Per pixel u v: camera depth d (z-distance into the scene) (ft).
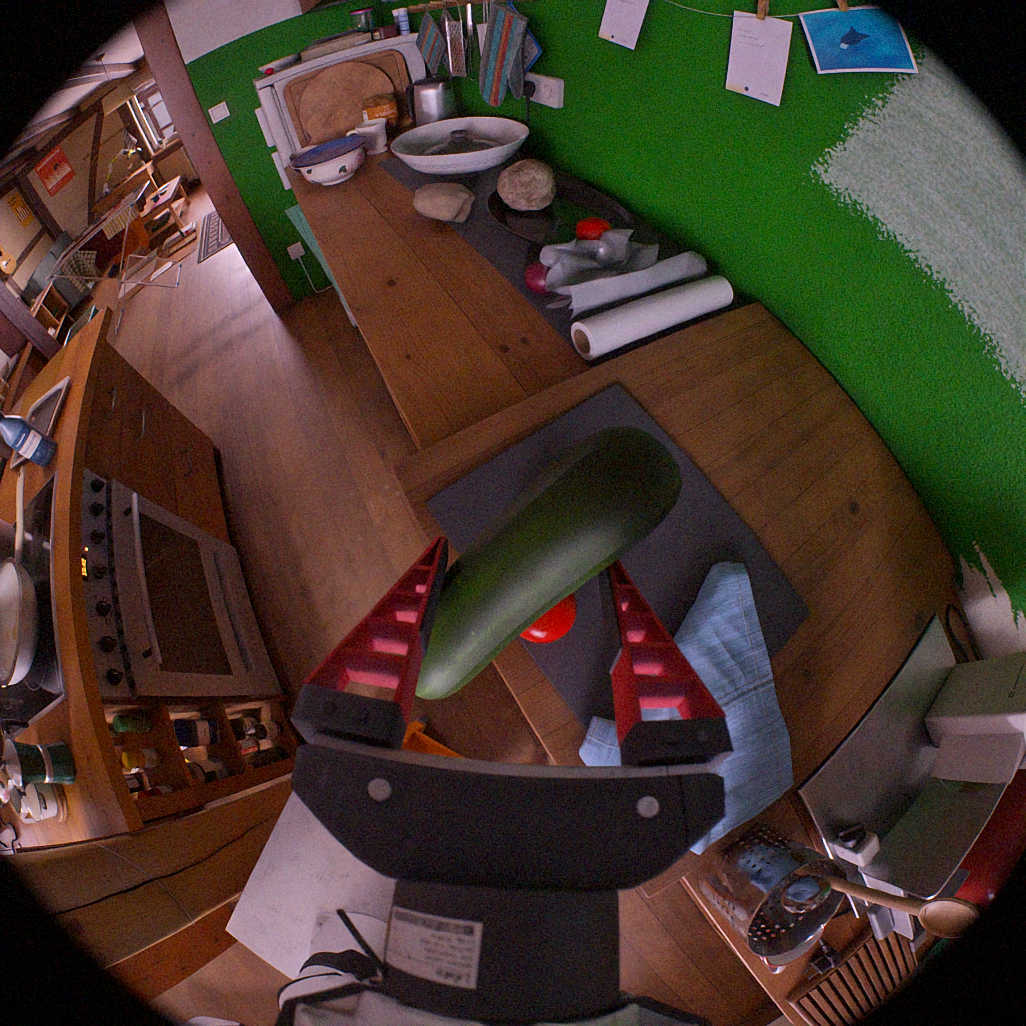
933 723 0.999
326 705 0.321
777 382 1.663
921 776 0.960
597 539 0.460
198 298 7.026
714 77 1.113
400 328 1.938
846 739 1.111
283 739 3.579
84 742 1.231
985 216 0.487
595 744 1.087
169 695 2.143
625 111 1.742
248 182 4.062
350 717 0.317
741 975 2.327
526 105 2.260
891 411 1.446
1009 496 0.892
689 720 0.339
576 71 1.738
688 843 0.236
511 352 1.849
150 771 1.858
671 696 0.399
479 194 2.467
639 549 1.380
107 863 0.767
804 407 1.611
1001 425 0.849
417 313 1.976
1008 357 0.699
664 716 1.112
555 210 2.310
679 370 1.679
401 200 2.508
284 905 1.251
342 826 0.231
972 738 0.750
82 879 0.536
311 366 5.857
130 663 1.912
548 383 1.776
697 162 1.637
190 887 1.164
